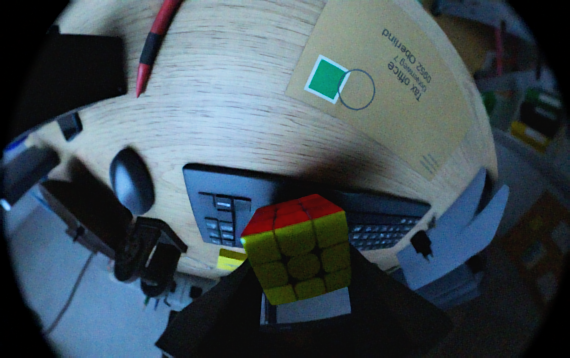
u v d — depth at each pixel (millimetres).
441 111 85
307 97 87
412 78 71
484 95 387
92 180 102
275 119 98
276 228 66
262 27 54
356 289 64
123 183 87
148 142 93
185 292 301
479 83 287
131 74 51
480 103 68
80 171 86
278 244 69
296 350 194
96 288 164
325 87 82
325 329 244
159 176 119
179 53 55
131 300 229
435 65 58
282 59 70
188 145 103
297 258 68
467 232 155
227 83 77
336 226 67
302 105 92
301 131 106
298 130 105
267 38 60
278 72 76
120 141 84
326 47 64
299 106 93
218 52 62
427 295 352
